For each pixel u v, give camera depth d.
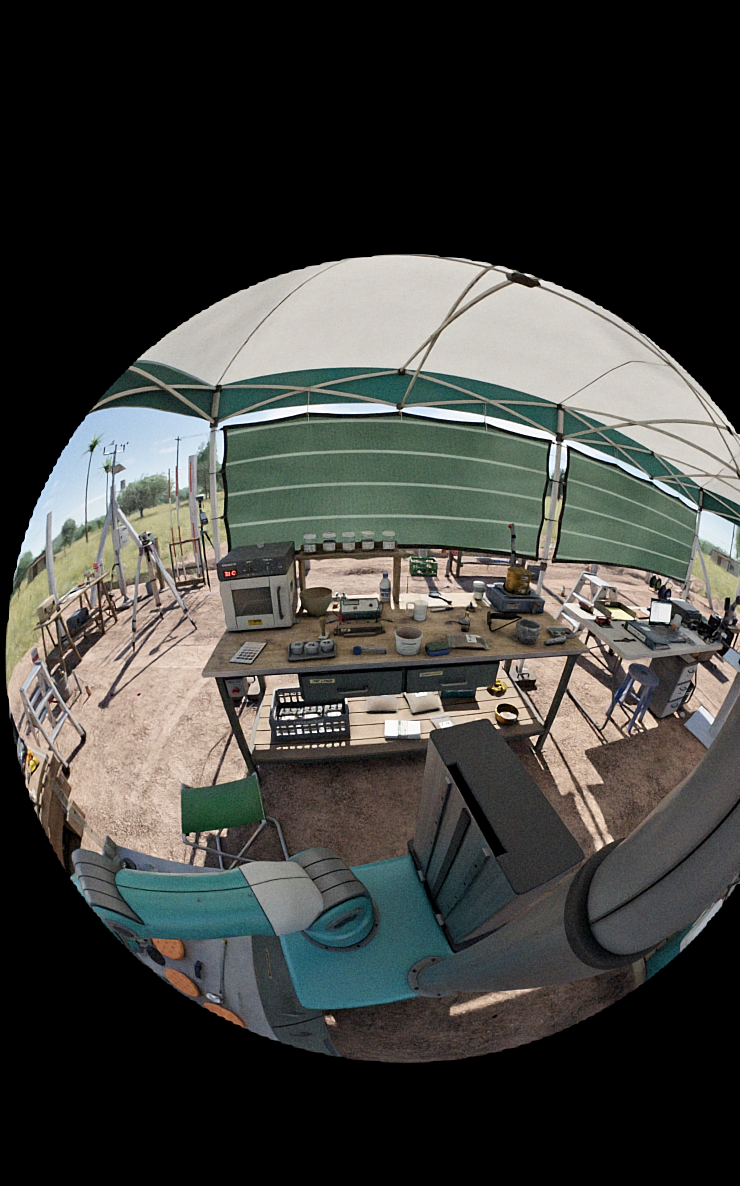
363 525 1.815
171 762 1.677
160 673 2.476
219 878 0.232
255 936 0.471
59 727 1.268
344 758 1.688
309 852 0.346
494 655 1.453
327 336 0.968
